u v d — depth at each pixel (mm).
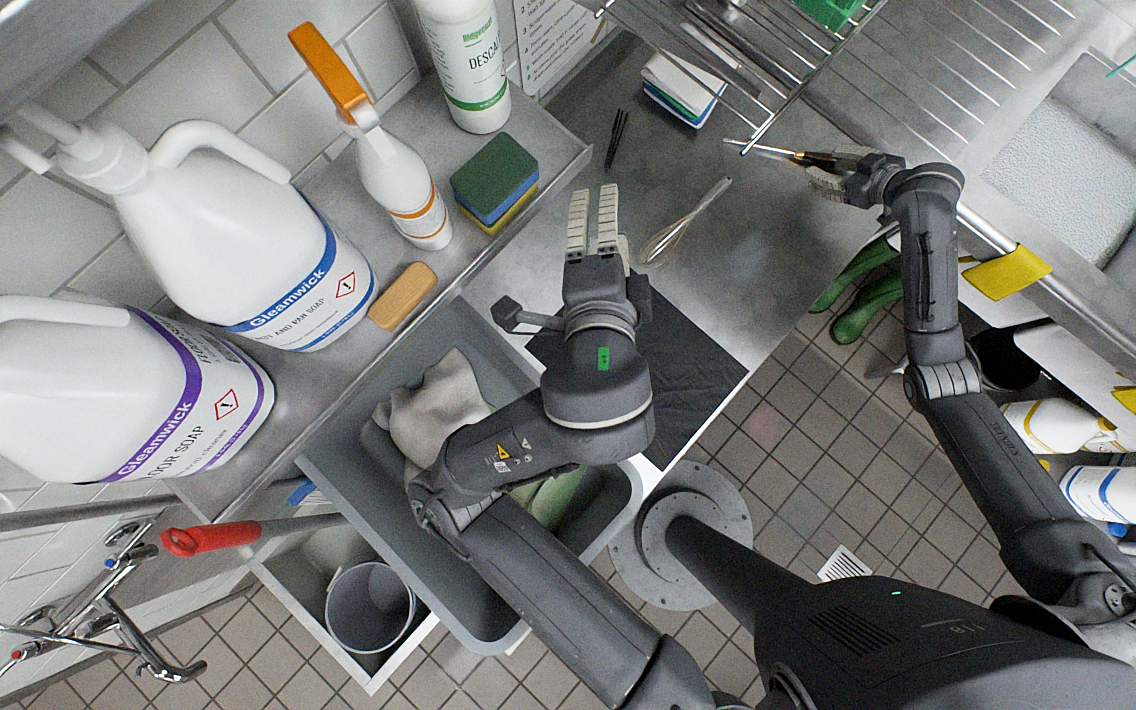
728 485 1778
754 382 1886
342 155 641
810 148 1055
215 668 1711
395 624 1609
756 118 1065
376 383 872
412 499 622
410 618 1463
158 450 458
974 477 731
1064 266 1019
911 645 529
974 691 453
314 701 1698
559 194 1033
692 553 1319
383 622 1632
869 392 1885
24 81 178
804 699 507
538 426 398
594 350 384
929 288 817
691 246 1018
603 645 542
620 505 783
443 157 642
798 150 1035
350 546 1740
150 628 1311
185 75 454
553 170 641
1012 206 1039
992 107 1075
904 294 872
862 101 1074
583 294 410
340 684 1707
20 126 389
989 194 1043
